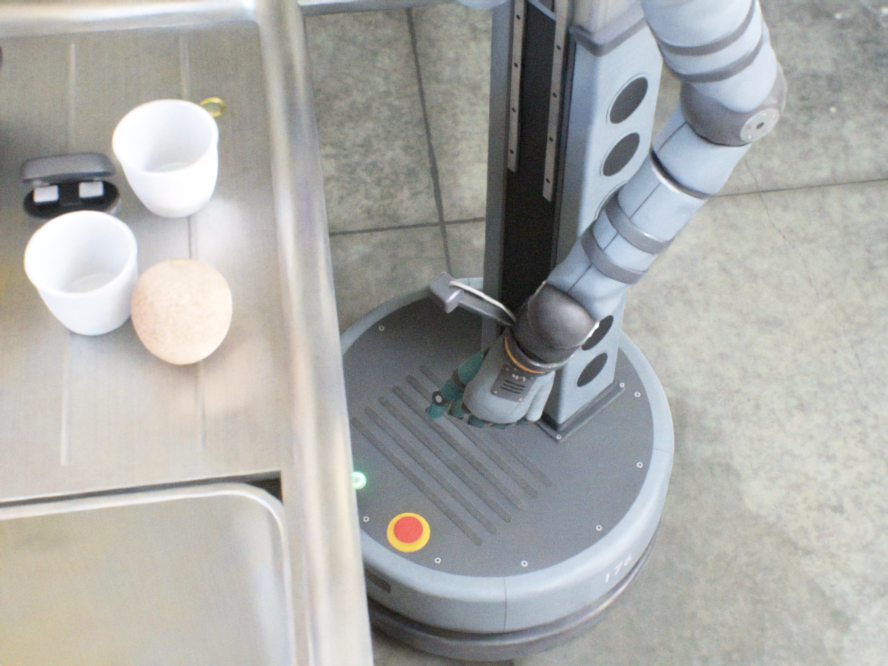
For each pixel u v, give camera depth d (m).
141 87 1.285
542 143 1.529
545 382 1.501
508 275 1.745
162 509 1.079
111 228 1.137
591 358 1.805
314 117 1.258
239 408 1.112
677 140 1.282
